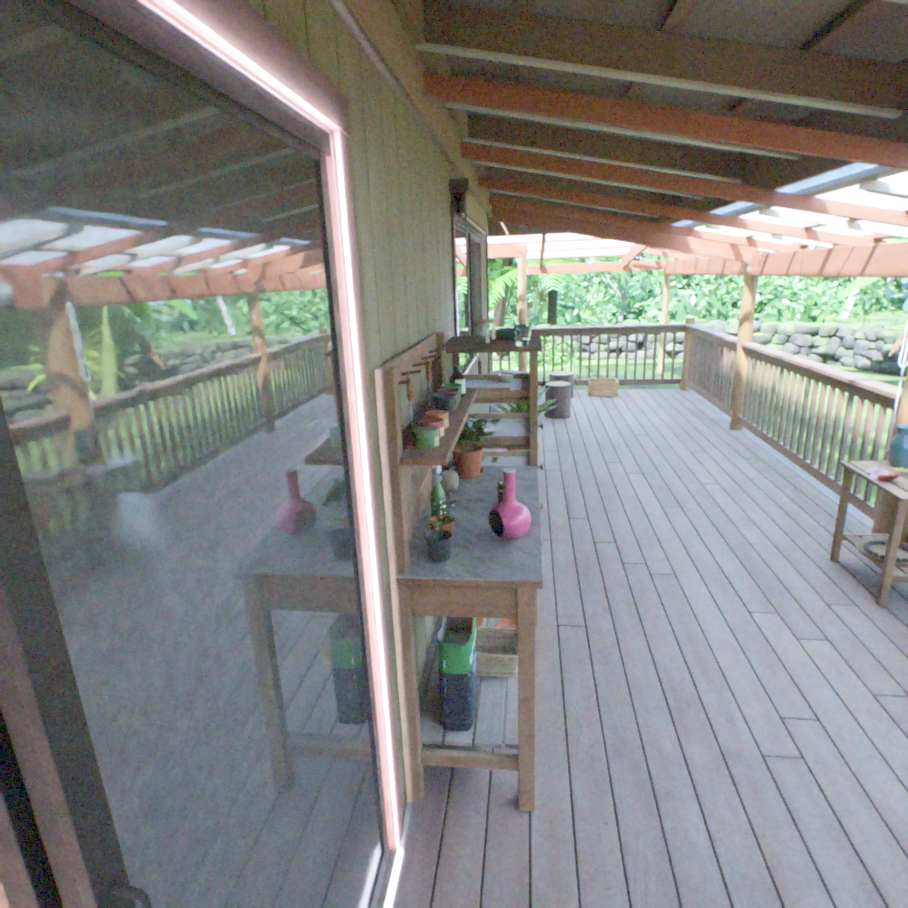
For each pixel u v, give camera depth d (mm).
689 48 2085
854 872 1746
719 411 7302
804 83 2074
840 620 2970
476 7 2128
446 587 1787
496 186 4464
